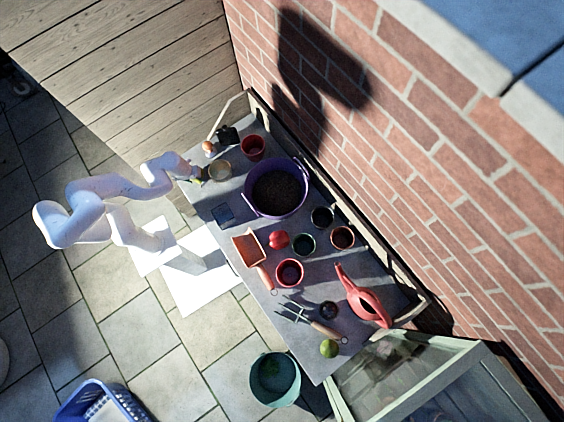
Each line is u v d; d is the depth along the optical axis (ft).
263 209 4.265
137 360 6.491
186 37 3.591
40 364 6.522
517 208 1.714
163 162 3.562
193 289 6.910
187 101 4.430
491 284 2.368
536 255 1.788
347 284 3.803
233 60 4.351
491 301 2.506
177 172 3.701
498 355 2.942
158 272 7.107
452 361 2.748
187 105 4.493
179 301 6.834
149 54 3.466
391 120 2.249
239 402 6.163
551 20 1.329
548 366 2.312
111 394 5.498
